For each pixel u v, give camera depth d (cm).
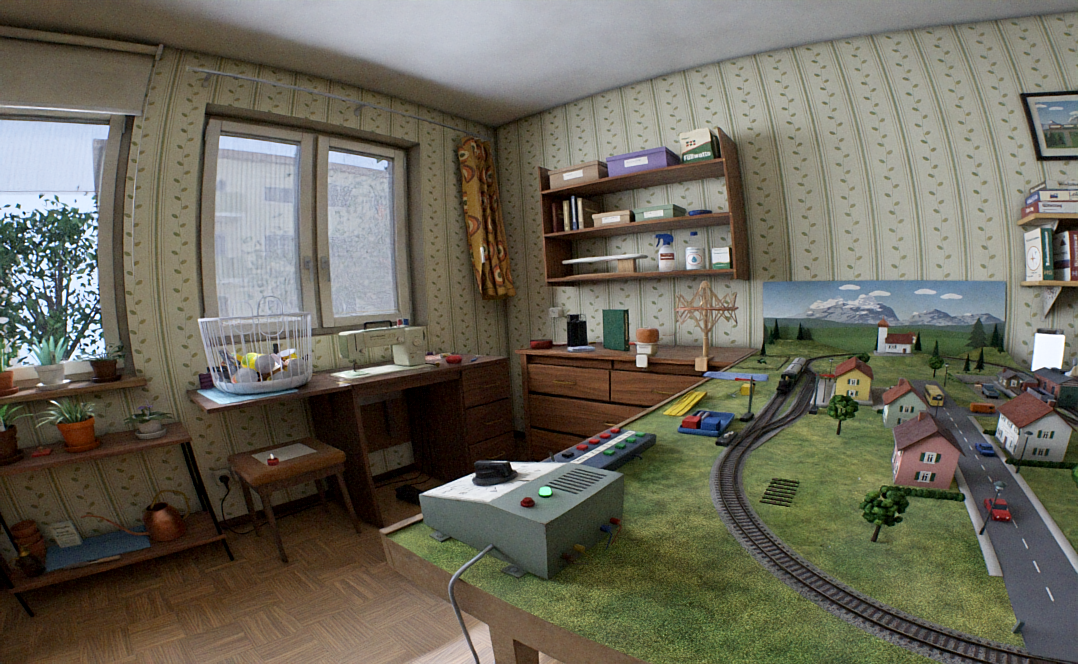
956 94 102.0
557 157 226.9
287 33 122.0
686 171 168.0
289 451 144.2
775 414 77.2
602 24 134.6
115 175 116.8
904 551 28.4
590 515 36.5
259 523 154.9
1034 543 22.9
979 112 98.7
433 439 206.9
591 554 36.4
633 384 171.0
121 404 120.5
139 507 121.8
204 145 142.3
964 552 25.5
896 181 128.3
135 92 106.3
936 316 127.8
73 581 90.8
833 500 40.9
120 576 100.9
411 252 227.9
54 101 85.5
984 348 115.6
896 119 120.9
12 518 85.1
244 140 154.7
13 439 80.7
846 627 21.2
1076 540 20.8
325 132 182.9
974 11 79.4
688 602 27.6
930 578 23.7
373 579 121.6
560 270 224.1
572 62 168.1
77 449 93.9
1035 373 66.1
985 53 88.0
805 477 48.2
